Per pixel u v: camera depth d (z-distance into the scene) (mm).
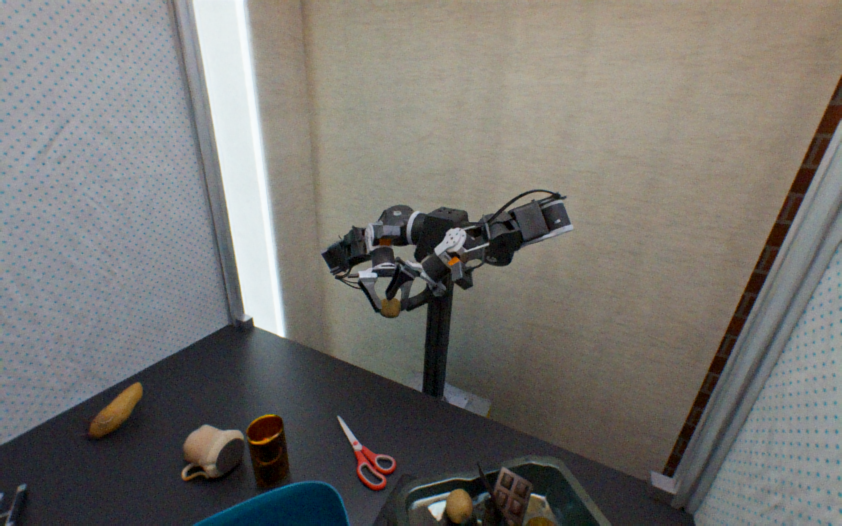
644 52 872
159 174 892
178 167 929
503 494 626
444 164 1198
